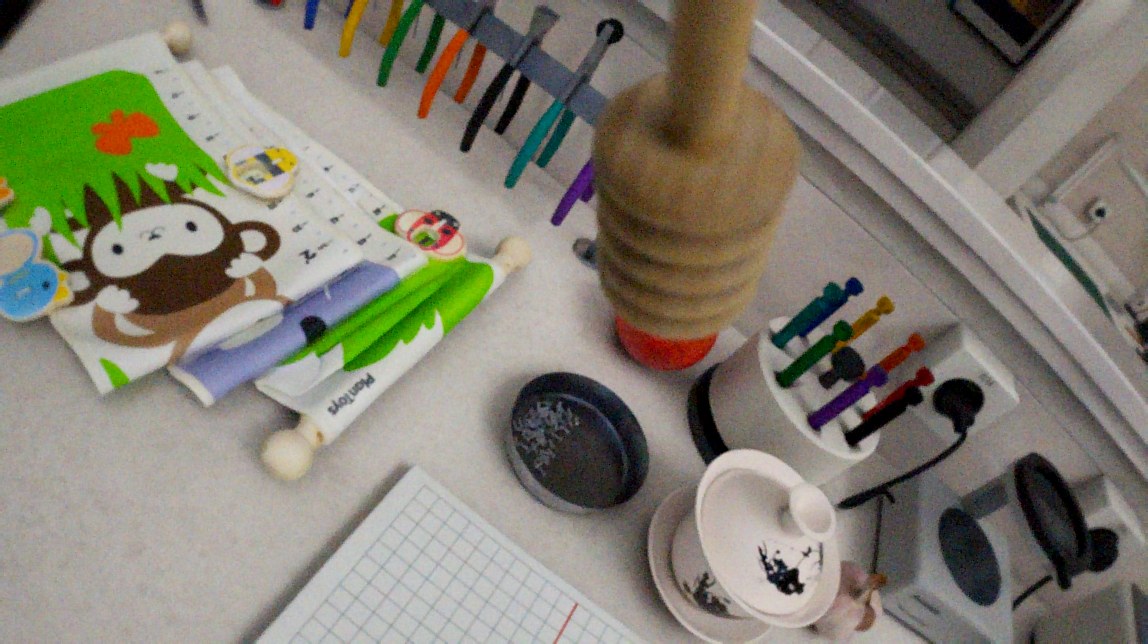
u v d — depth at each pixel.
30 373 0.247
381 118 0.489
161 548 0.239
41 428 0.237
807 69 0.396
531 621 0.293
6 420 0.228
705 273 0.065
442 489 0.315
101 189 0.313
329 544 0.281
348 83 0.497
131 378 0.259
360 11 0.451
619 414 0.402
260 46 0.473
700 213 0.055
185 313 0.296
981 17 2.766
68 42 0.372
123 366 0.256
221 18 0.471
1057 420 0.449
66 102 0.325
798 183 0.459
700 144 0.056
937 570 0.404
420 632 0.265
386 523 0.290
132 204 0.318
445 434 0.349
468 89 0.507
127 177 0.325
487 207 0.484
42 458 0.230
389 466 0.321
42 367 0.252
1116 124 1.758
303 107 0.453
